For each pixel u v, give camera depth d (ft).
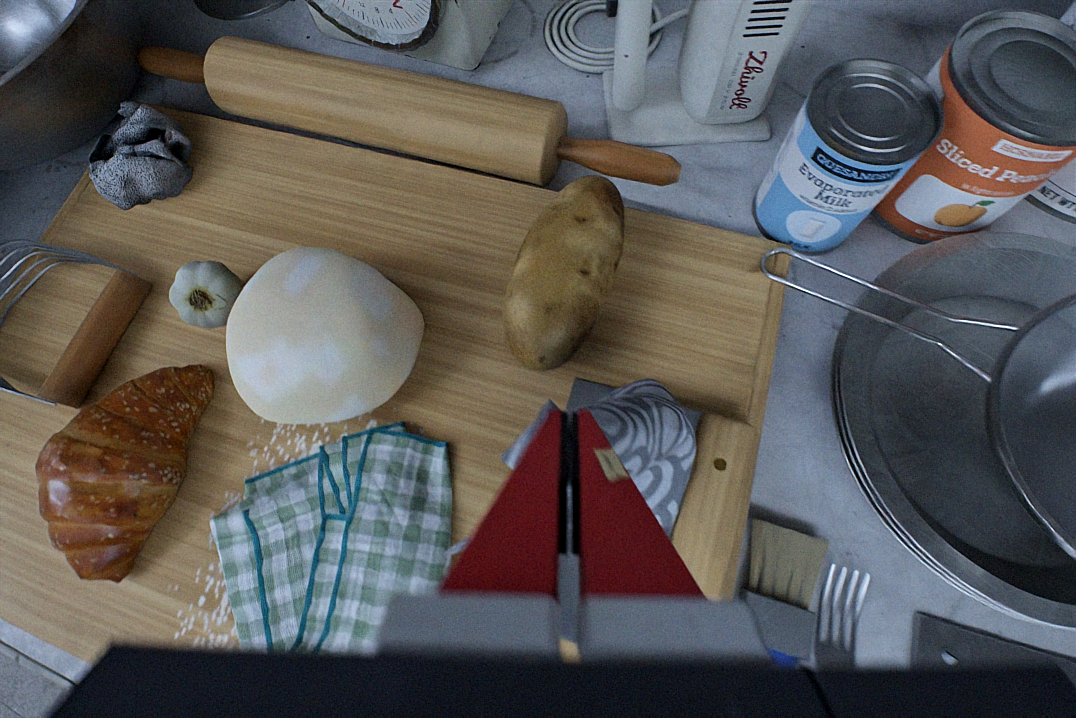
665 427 0.830
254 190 1.401
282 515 1.068
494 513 0.343
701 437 1.054
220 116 1.594
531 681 0.189
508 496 0.361
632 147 1.287
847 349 1.076
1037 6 1.396
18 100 1.247
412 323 1.123
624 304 1.224
